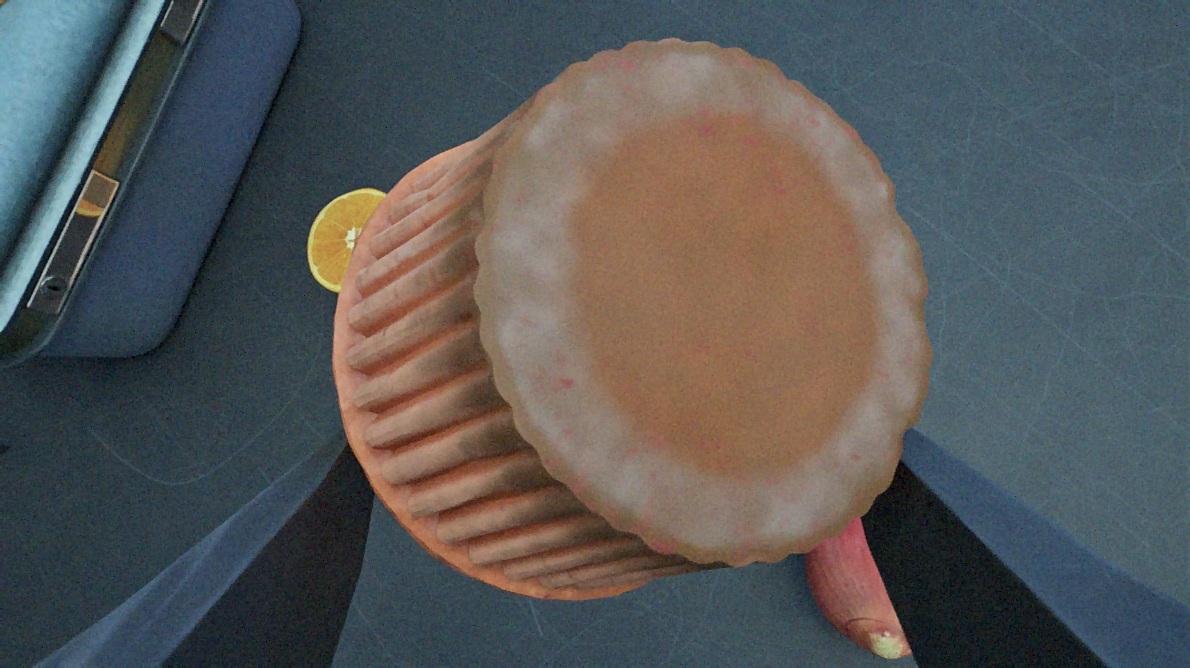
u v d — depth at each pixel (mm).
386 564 407
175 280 453
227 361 460
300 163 484
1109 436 345
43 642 442
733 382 66
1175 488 334
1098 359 353
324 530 85
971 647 72
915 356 76
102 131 363
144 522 446
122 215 396
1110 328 355
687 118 69
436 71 477
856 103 410
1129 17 388
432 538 89
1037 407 354
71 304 375
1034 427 352
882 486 71
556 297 60
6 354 374
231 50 438
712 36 439
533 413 57
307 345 450
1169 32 382
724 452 64
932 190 389
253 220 481
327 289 456
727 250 68
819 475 68
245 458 441
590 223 62
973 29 405
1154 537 331
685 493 62
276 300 463
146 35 371
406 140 470
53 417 479
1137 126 374
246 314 465
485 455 66
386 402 81
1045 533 68
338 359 88
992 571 66
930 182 390
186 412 458
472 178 64
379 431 82
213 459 446
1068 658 58
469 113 464
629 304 63
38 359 493
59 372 486
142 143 387
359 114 482
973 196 384
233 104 454
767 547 64
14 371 495
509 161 60
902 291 77
